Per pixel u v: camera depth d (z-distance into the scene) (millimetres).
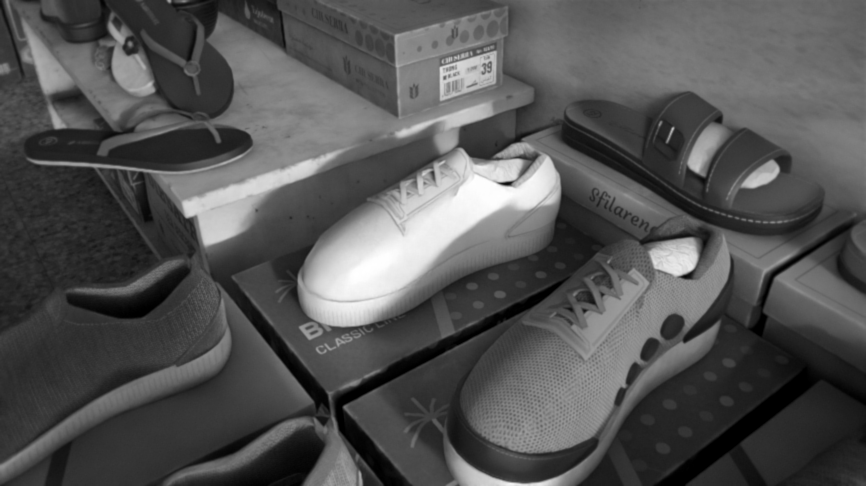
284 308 689
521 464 475
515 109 1040
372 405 589
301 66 1079
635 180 747
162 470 538
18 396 517
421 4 956
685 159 687
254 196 857
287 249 919
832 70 676
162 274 610
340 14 943
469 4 953
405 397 595
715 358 624
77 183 1626
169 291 628
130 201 1275
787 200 675
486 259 727
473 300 694
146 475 534
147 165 819
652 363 572
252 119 933
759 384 598
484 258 725
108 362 554
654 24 825
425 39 890
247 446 452
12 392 514
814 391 591
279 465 488
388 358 632
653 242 588
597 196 762
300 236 921
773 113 741
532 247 745
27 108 1971
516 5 1000
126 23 975
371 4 960
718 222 674
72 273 1351
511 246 732
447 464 515
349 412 583
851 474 402
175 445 557
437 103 951
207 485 456
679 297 555
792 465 531
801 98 711
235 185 801
